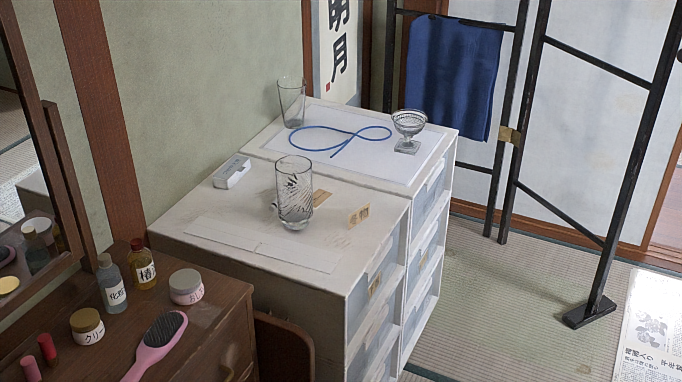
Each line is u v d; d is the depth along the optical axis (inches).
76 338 48.24
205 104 66.10
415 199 80.65
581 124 95.04
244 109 73.11
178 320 49.45
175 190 65.11
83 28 49.34
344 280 56.06
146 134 59.00
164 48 58.33
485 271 97.55
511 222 107.35
